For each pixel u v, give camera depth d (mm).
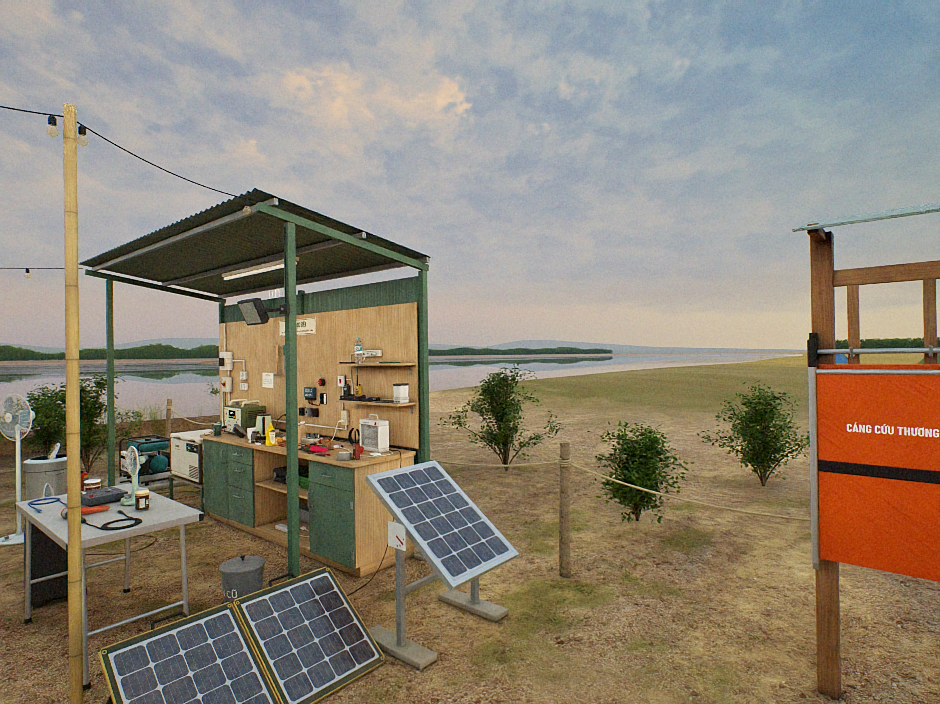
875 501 2289
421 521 2982
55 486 5166
